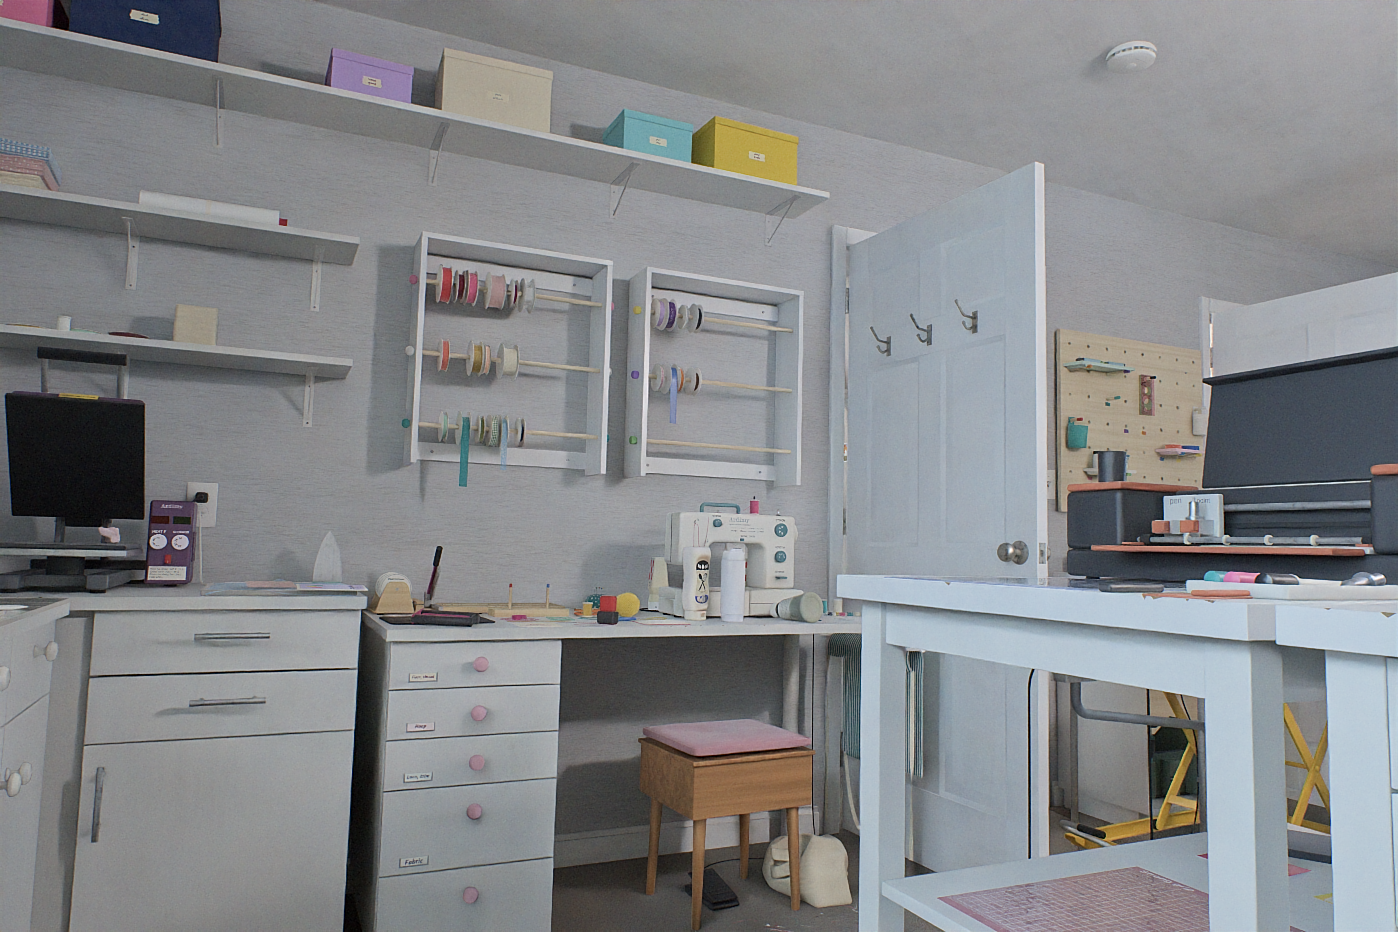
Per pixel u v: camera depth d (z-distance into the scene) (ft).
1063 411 12.096
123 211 7.335
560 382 9.417
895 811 4.252
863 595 4.249
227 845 6.186
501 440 8.710
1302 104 10.156
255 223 7.667
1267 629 2.629
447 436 8.912
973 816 8.652
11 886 5.012
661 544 9.756
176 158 8.106
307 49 8.620
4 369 7.487
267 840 6.286
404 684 6.720
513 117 8.690
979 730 8.666
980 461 8.870
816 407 10.668
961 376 9.173
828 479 10.660
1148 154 11.514
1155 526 4.625
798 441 9.962
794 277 10.664
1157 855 4.649
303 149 8.546
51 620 5.263
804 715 10.329
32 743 5.281
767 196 10.033
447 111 8.456
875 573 10.165
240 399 8.187
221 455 8.095
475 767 6.788
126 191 7.930
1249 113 10.391
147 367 7.906
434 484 8.831
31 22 7.138
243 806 6.240
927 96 10.189
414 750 6.718
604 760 9.340
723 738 8.029
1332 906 4.020
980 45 9.138
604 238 9.722
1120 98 10.125
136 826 5.980
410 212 8.910
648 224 9.944
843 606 15.926
